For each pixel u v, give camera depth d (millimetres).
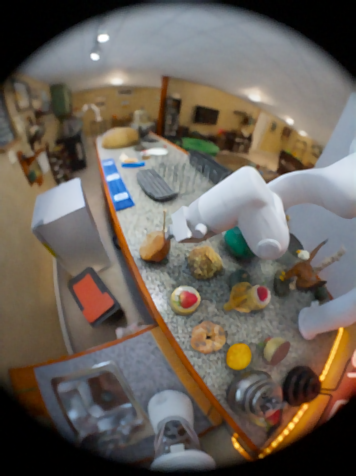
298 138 5677
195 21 298
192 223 250
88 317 711
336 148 437
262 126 4924
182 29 406
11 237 623
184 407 259
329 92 500
